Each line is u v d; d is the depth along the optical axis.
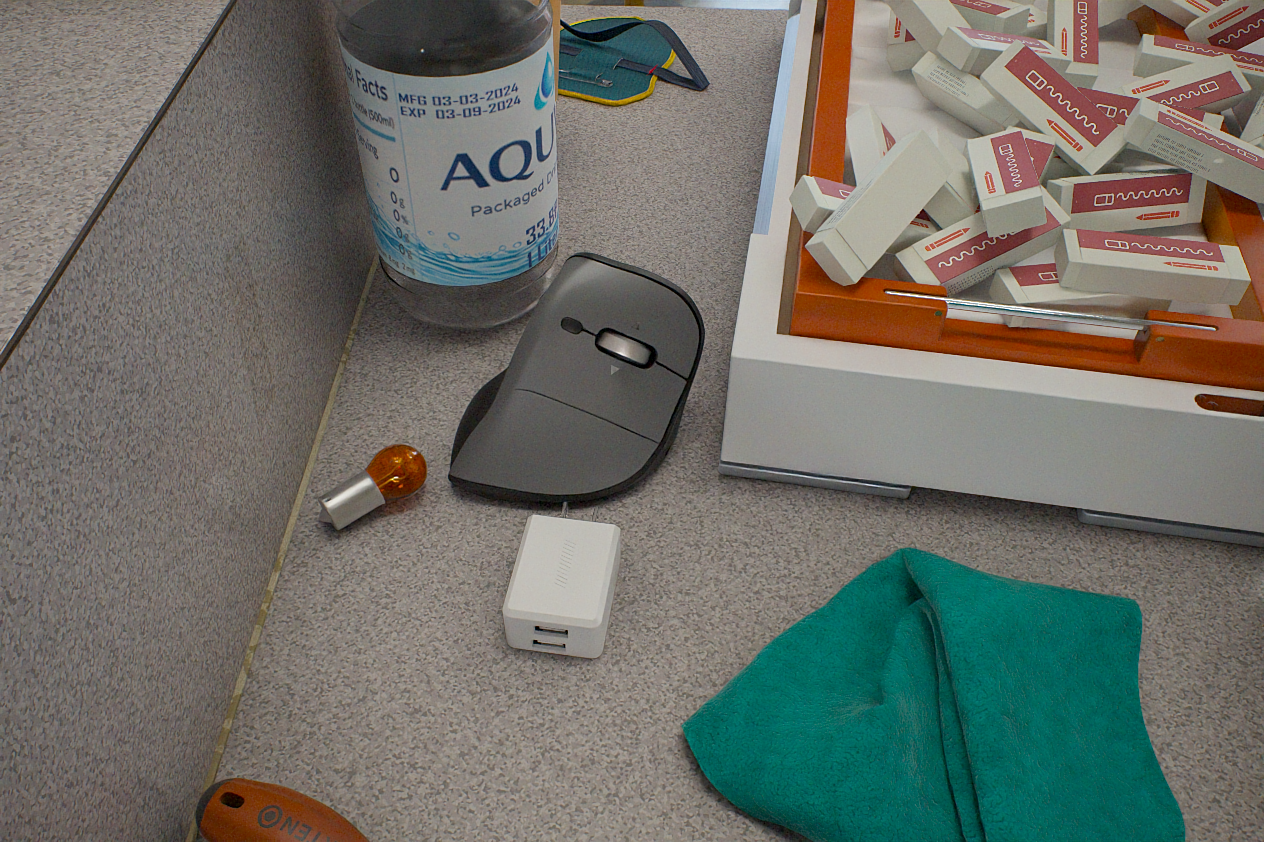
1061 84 0.455
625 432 0.442
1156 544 0.432
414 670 0.389
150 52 0.337
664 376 0.444
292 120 0.425
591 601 0.384
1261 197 0.433
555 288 0.433
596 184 0.606
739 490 0.450
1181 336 0.387
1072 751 0.357
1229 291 0.397
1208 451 0.400
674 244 0.568
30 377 0.250
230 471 0.372
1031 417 0.403
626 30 0.698
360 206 0.527
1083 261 0.398
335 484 0.450
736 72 0.696
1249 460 0.400
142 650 0.310
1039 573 0.421
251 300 0.387
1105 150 0.450
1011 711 0.354
